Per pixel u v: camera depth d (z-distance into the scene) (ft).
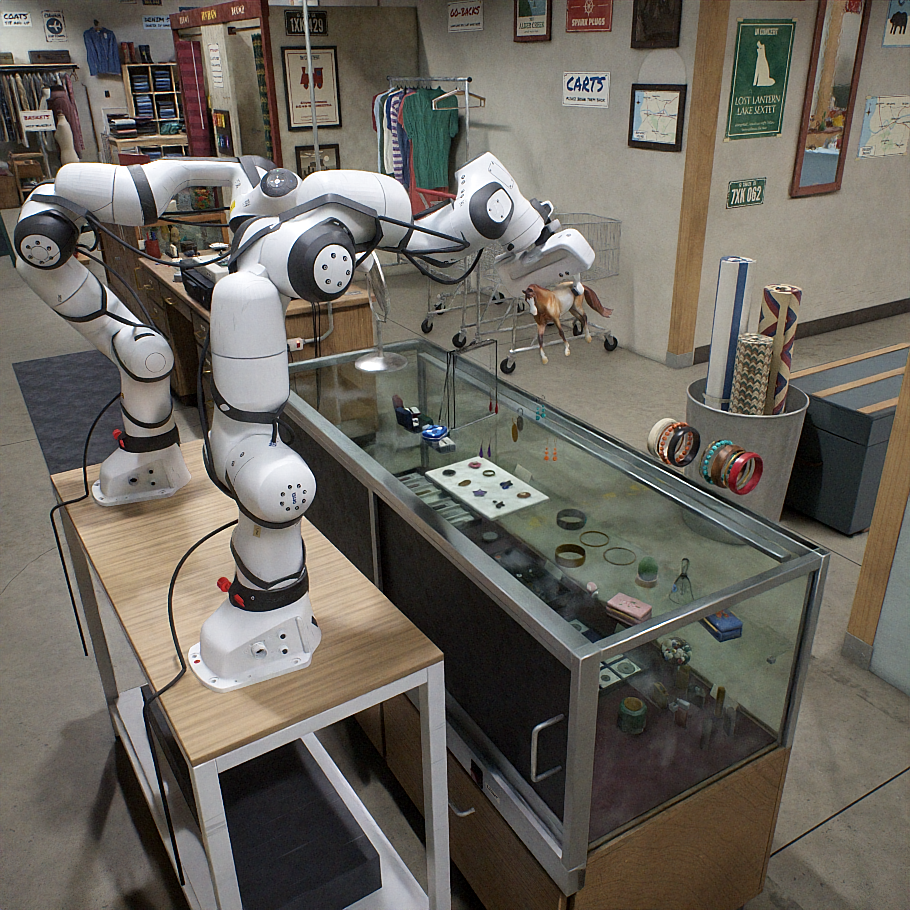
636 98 16.136
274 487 4.002
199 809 4.181
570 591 6.849
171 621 4.585
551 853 4.787
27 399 16.078
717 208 15.953
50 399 16.048
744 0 14.518
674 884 5.334
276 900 5.479
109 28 44.443
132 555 5.689
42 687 8.638
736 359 10.091
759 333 10.337
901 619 8.156
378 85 22.487
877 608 8.349
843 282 18.660
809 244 17.636
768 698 8.287
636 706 5.490
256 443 4.202
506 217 4.853
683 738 5.500
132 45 44.718
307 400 12.958
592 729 4.290
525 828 5.010
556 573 7.212
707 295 16.659
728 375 10.515
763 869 5.918
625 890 5.049
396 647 4.746
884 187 18.193
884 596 8.262
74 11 43.405
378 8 21.765
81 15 43.618
